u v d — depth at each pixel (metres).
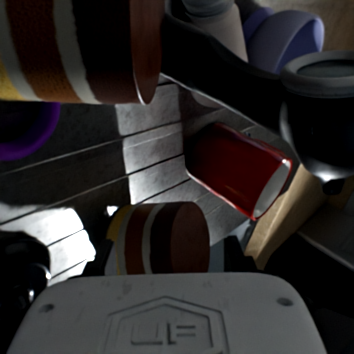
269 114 0.209
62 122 0.304
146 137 0.397
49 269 0.355
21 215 0.319
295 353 0.119
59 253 0.384
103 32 0.155
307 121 0.181
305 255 1.327
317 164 0.193
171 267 0.356
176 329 0.131
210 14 0.316
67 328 0.132
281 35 0.401
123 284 0.158
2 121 0.261
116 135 0.361
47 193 0.330
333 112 0.173
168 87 0.383
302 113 0.181
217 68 0.220
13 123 0.268
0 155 0.253
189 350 0.120
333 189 0.211
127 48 0.158
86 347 0.122
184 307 0.141
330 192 0.213
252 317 0.135
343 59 0.199
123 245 0.377
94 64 0.164
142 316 0.138
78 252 0.408
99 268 0.199
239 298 0.147
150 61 0.196
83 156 0.339
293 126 0.188
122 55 0.160
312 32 0.466
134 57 0.163
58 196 0.342
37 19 0.156
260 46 0.410
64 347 0.123
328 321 0.169
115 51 0.159
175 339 0.124
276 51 0.400
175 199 0.519
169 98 0.396
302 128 0.184
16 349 0.125
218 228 0.708
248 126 0.583
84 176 0.355
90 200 0.380
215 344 0.121
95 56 0.162
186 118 0.439
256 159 0.448
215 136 0.472
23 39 0.160
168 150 0.444
